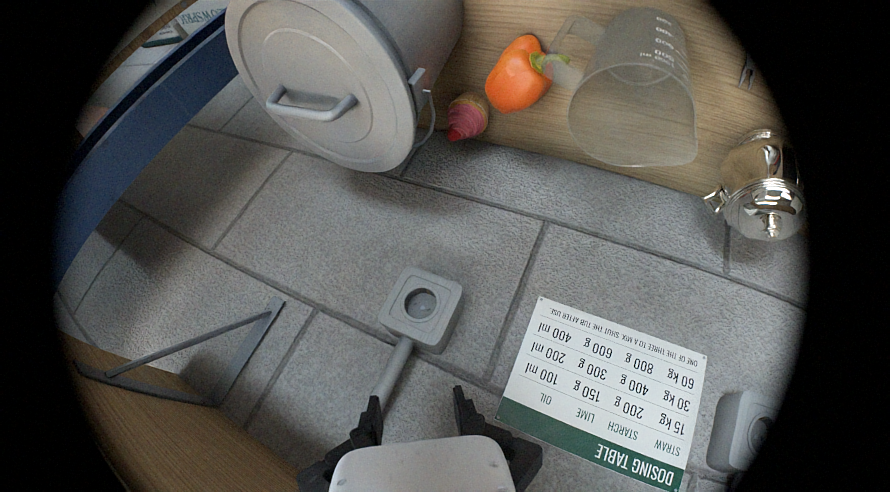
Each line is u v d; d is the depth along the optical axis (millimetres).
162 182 671
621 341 376
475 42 419
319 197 566
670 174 447
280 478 310
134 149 397
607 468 317
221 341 461
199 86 449
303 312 464
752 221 312
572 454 333
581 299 413
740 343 352
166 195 645
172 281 530
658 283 406
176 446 248
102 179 370
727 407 305
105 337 497
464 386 385
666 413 331
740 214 319
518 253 457
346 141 387
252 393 417
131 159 398
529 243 462
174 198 635
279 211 565
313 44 279
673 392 340
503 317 417
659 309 390
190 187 642
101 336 499
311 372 420
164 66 456
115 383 272
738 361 344
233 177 632
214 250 547
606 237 449
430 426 369
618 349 373
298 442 380
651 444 320
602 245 444
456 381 389
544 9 346
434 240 489
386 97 301
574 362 374
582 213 473
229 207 592
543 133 496
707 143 381
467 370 393
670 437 319
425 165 565
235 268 521
